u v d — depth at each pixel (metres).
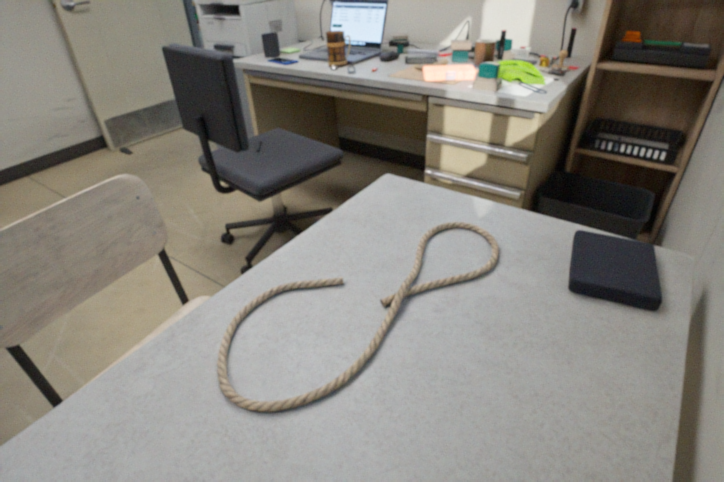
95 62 2.866
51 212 0.785
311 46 2.298
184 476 0.419
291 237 2.101
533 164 1.517
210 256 1.996
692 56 1.456
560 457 0.418
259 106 2.235
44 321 0.794
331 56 1.813
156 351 0.557
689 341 0.660
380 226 0.786
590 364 0.510
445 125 1.607
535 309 0.592
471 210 0.820
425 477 0.409
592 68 1.603
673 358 0.510
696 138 1.514
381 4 1.950
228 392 0.487
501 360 0.522
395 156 2.737
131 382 0.517
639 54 1.540
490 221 0.785
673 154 1.592
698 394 0.524
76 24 2.704
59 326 1.646
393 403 0.479
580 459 0.416
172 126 3.467
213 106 1.433
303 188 2.532
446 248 0.720
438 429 0.450
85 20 2.736
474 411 0.466
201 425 0.465
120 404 0.491
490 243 0.719
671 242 1.282
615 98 1.845
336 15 2.098
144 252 0.954
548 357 0.522
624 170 1.964
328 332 0.573
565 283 0.634
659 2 1.598
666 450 0.418
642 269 0.615
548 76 1.585
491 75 1.444
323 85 1.829
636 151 1.730
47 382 0.813
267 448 0.440
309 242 0.753
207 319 0.603
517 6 1.913
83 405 0.491
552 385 0.488
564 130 1.833
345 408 0.476
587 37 1.812
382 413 0.469
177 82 1.546
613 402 0.466
